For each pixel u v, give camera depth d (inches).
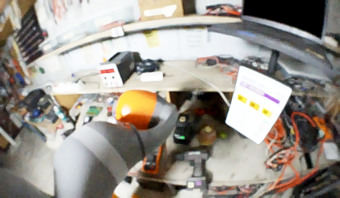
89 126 8.09
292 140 22.02
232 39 29.40
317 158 16.73
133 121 12.09
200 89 25.57
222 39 30.11
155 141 10.58
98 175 6.11
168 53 36.08
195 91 43.73
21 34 32.70
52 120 40.00
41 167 56.92
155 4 20.36
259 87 16.78
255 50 29.55
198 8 26.08
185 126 27.22
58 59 43.09
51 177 52.27
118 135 8.36
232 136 28.73
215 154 26.21
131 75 33.51
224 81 25.97
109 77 28.42
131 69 33.95
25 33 32.83
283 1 9.32
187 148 28.51
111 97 47.63
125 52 31.58
